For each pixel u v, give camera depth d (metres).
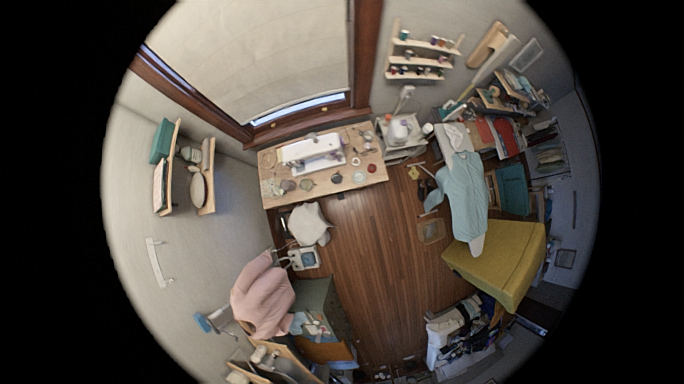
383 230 1.758
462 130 0.985
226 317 0.421
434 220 1.582
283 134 0.952
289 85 0.609
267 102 0.668
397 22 0.316
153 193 0.238
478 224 0.878
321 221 1.323
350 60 0.562
